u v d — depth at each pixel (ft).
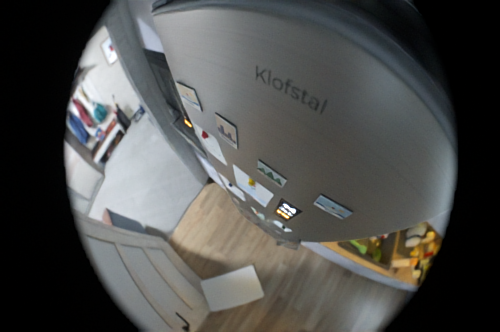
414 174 0.315
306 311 4.066
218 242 5.494
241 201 2.927
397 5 0.371
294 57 0.379
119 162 6.748
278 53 0.399
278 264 5.175
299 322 3.805
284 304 4.298
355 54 0.266
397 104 0.258
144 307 1.311
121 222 3.481
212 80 0.687
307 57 0.355
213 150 1.534
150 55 1.755
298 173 0.817
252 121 0.737
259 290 3.412
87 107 4.213
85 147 4.683
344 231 1.004
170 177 6.670
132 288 1.467
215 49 0.521
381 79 0.256
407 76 0.195
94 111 4.769
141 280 1.959
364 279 4.461
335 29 0.255
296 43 0.344
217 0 0.342
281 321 3.879
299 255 5.347
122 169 6.555
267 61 0.442
